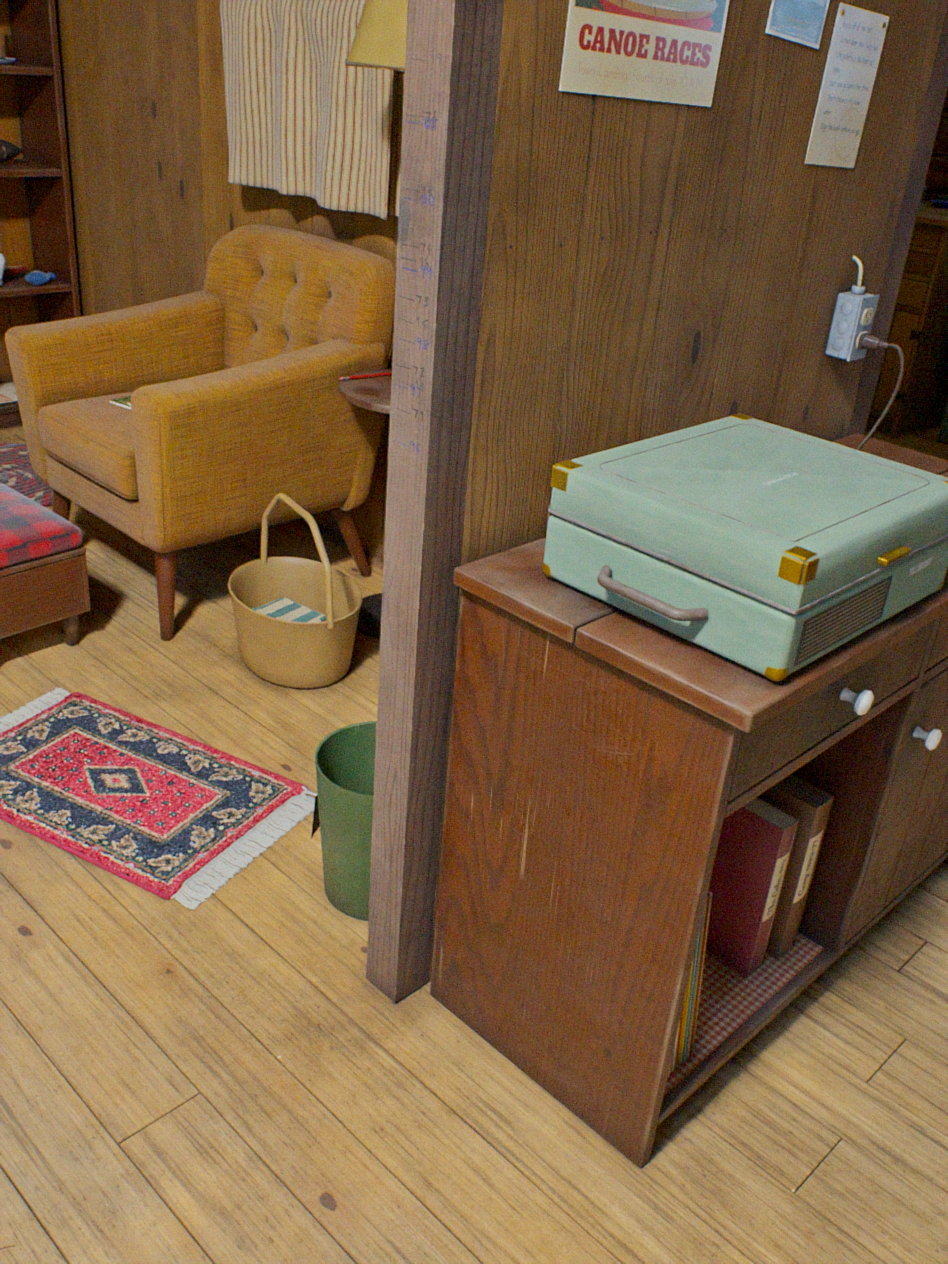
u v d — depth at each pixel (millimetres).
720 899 1751
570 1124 1599
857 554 1238
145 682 2559
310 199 3025
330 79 2682
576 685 1370
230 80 2961
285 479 2740
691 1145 1584
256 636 2539
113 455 2577
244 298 3050
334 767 1965
